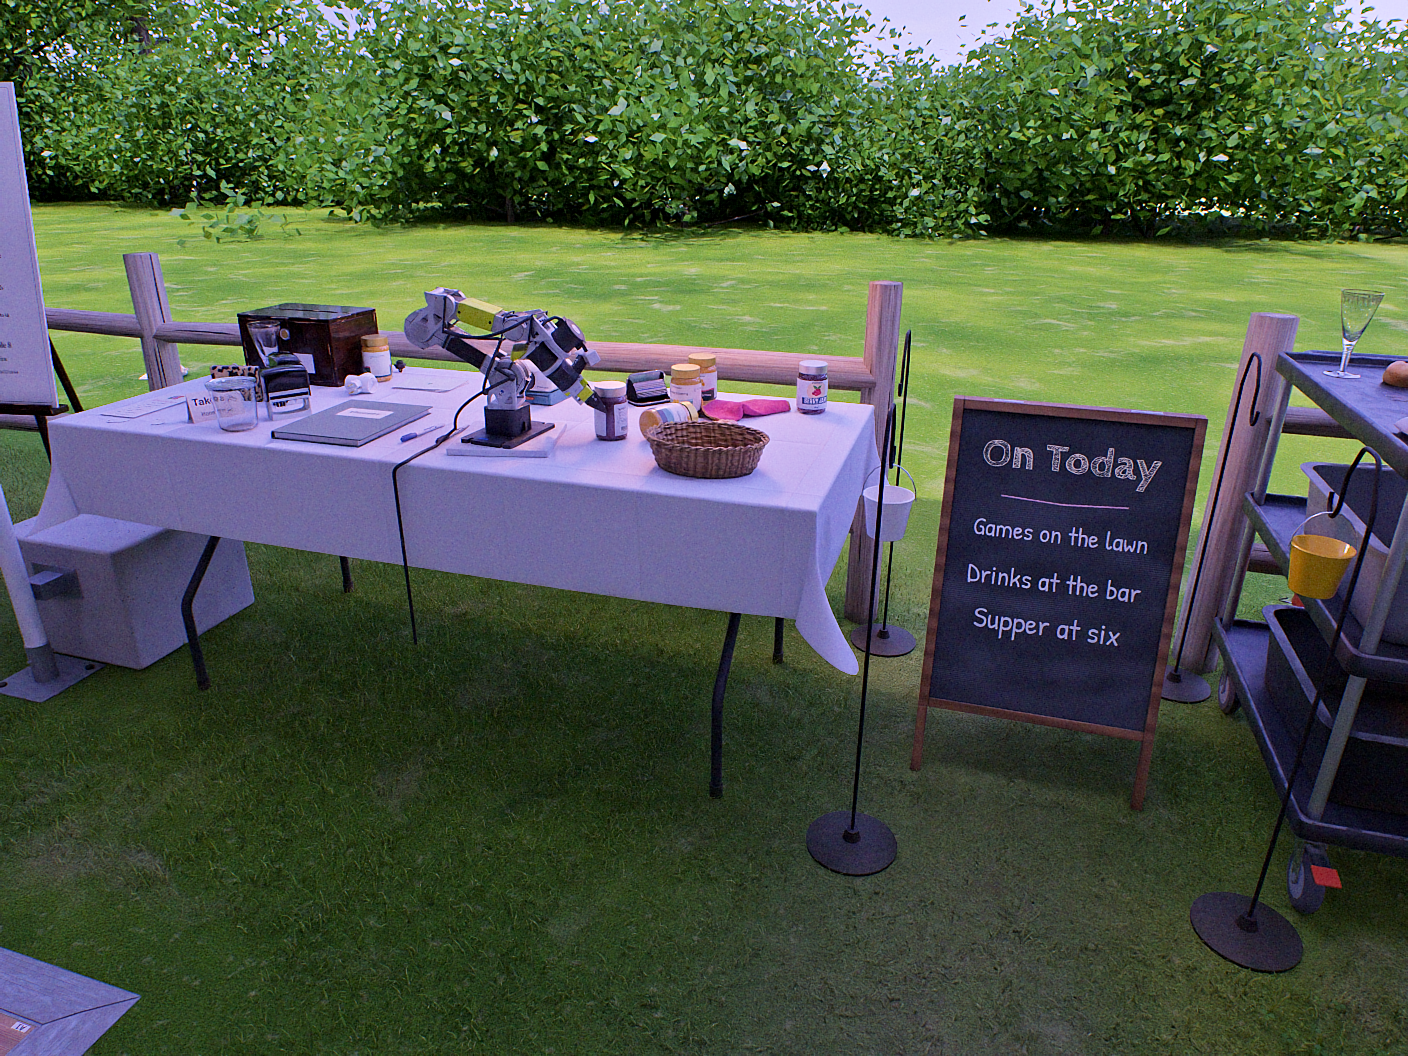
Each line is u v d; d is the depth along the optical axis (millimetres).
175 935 1668
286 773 2109
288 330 2434
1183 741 2251
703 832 1942
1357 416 1629
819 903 1760
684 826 1958
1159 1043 1481
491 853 1877
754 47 13091
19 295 2628
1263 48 12387
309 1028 1482
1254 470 2337
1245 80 12776
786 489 1745
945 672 2084
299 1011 1522
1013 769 2146
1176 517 1893
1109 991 1575
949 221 15184
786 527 1680
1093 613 1971
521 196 17279
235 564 2790
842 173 15219
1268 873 1836
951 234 14446
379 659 2583
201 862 1841
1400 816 1698
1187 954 1649
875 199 16048
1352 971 1612
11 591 2343
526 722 2295
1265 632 2355
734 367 2645
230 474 2027
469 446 1925
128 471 2119
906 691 2454
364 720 2308
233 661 2522
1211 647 2522
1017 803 2034
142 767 2120
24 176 2540
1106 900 1769
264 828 1913
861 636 2700
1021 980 1597
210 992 1556
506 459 1898
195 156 19071
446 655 2607
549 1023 1511
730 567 1746
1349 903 1761
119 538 2457
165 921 1698
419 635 2712
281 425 2117
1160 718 2343
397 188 17487
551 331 1918
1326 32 13625
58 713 2318
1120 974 1606
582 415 2212
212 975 1589
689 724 2306
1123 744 2239
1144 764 1987
